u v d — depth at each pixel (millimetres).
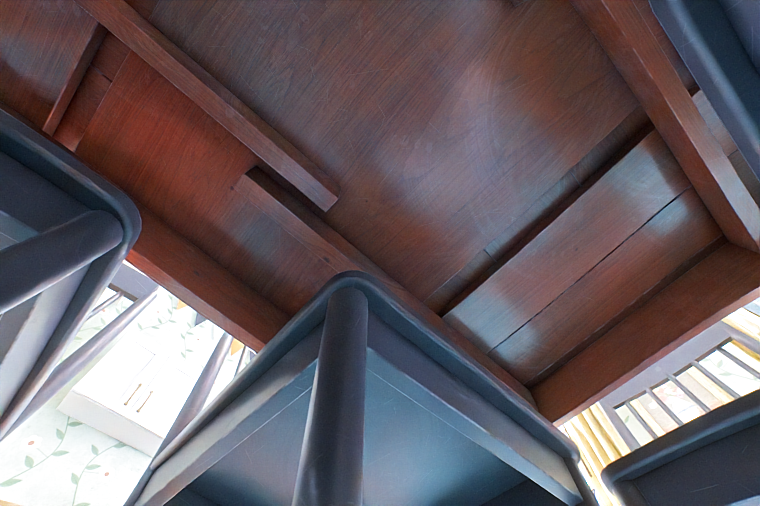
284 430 388
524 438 371
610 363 611
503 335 659
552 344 671
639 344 590
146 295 766
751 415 391
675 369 860
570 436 2352
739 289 523
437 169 532
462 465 418
